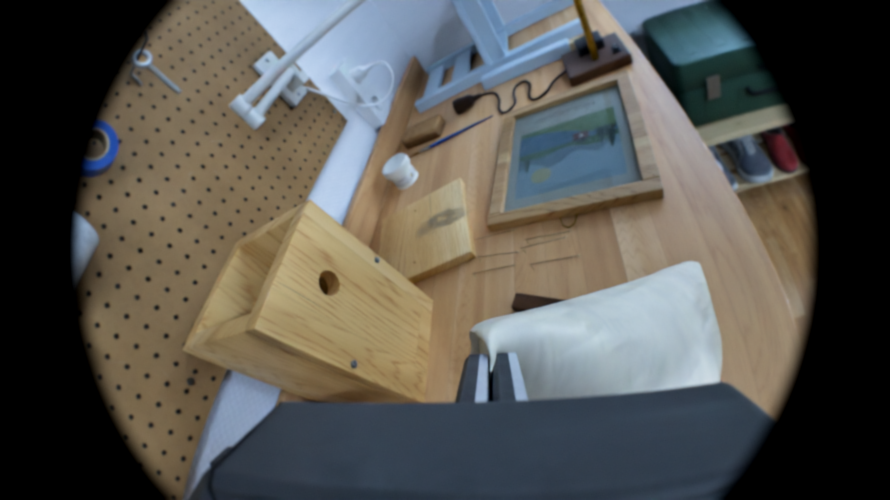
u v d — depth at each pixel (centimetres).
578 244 41.4
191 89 42.9
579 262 39.9
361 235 66.7
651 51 91.8
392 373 36.8
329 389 37.6
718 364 20.6
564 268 40.5
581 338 14.3
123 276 31.8
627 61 55.7
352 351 32.7
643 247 36.4
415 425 5.5
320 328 30.2
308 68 69.3
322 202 64.5
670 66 76.7
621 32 63.9
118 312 30.5
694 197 36.0
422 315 45.7
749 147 97.9
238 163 47.8
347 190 71.6
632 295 20.8
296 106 60.6
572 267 40.0
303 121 61.4
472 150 67.8
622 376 14.8
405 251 57.3
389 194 76.4
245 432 41.5
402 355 39.3
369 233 69.0
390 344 38.1
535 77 71.4
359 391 37.3
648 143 41.9
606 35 62.2
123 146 33.8
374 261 40.1
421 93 104.5
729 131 78.1
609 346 14.7
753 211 108.2
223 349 29.4
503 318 14.4
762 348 24.5
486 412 5.7
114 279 30.8
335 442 5.1
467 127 73.6
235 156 47.6
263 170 51.5
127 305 31.5
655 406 5.1
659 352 16.8
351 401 41.8
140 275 33.4
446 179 66.8
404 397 38.2
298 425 5.7
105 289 29.7
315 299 30.7
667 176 39.6
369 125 84.5
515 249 46.5
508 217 48.3
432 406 6.0
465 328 43.4
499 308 42.3
